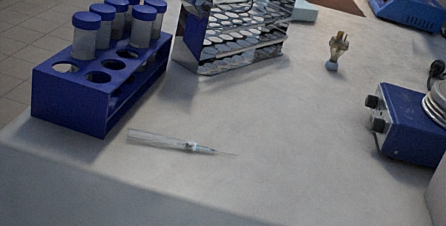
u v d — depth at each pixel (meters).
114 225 0.145
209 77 0.764
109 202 0.153
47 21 2.859
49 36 2.684
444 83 0.746
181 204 0.162
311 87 0.844
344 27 1.269
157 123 0.601
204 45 0.773
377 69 1.035
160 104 0.646
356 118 0.781
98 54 0.586
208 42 0.899
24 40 2.551
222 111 0.677
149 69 0.671
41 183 0.151
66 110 0.527
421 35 1.444
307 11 1.189
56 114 0.531
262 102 0.738
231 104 0.704
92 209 0.148
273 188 0.548
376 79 0.976
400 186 0.628
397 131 0.656
